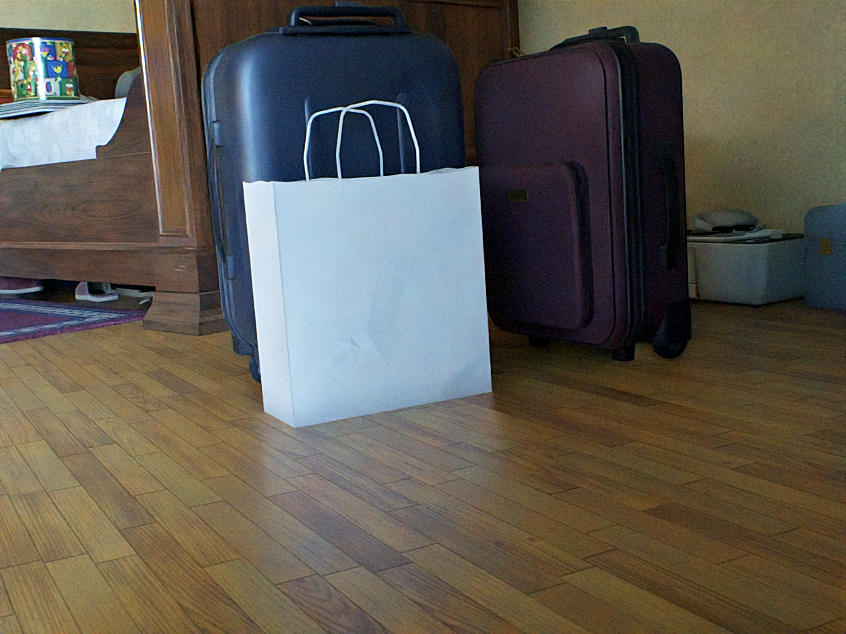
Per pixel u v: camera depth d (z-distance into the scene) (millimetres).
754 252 2202
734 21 2629
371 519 1052
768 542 919
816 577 839
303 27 1566
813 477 1088
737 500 1033
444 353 1553
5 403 1765
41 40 3348
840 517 968
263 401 1566
